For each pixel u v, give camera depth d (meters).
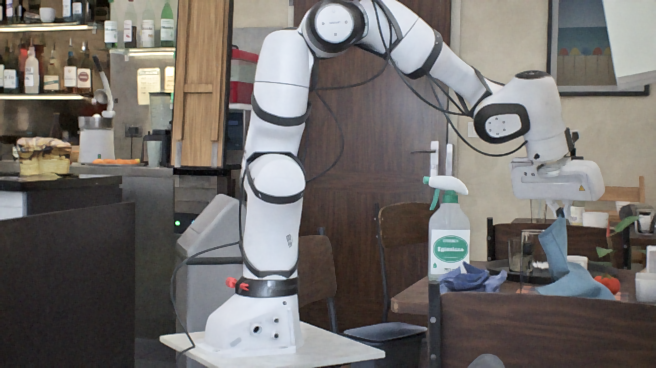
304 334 1.914
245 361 1.674
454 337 1.609
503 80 4.684
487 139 1.823
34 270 2.813
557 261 1.861
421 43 1.773
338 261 4.966
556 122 1.802
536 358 1.551
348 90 4.905
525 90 1.781
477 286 1.889
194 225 3.651
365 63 4.867
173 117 4.493
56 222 2.932
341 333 5.002
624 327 1.501
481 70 4.719
